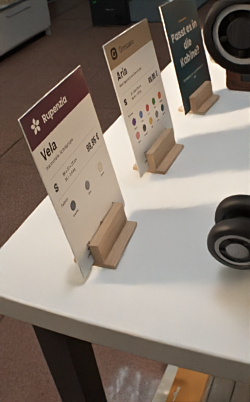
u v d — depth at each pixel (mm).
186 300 374
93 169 418
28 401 1132
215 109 648
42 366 1219
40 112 346
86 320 369
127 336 358
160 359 359
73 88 390
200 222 452
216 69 774
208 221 452
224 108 648
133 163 553
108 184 444
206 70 677
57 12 4617
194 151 561
